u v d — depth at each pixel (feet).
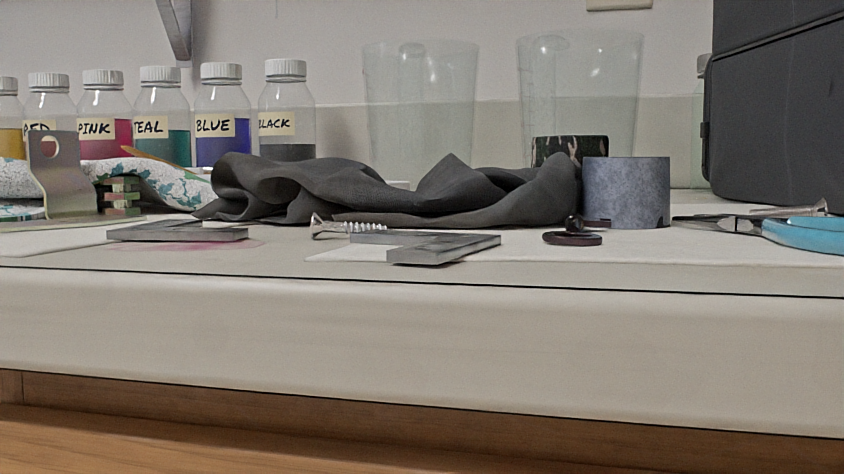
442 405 0.690
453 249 0.811
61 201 1.370
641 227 1.136
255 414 0.913
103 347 0.782
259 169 1.270
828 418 0.595
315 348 0.714
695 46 2.470
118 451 0.894
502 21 2.636
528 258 0.821
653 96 2.460
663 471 0.784
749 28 1.641
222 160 1.336
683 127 2.444
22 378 1.010
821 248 0.822
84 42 3.119
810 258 0.794
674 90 2.503
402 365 0.691
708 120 2.014
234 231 1.040
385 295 0.692
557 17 2.583
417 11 2.715
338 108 2.766
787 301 0.603
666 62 2.501
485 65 2.669
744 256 0.816
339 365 0.709
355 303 0.697
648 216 1.137
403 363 0.690
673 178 2.469
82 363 0.792
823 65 1.324
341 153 2.781
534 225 1.218
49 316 0.797
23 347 0.812
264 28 2.887
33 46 3.192
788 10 1.458
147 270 0.784
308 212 1.246
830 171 1.308
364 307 0.695
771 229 0.932
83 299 0.782
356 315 0.698
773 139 1.515
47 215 1.340
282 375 0.727
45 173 1.373
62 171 1.412
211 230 1.053
